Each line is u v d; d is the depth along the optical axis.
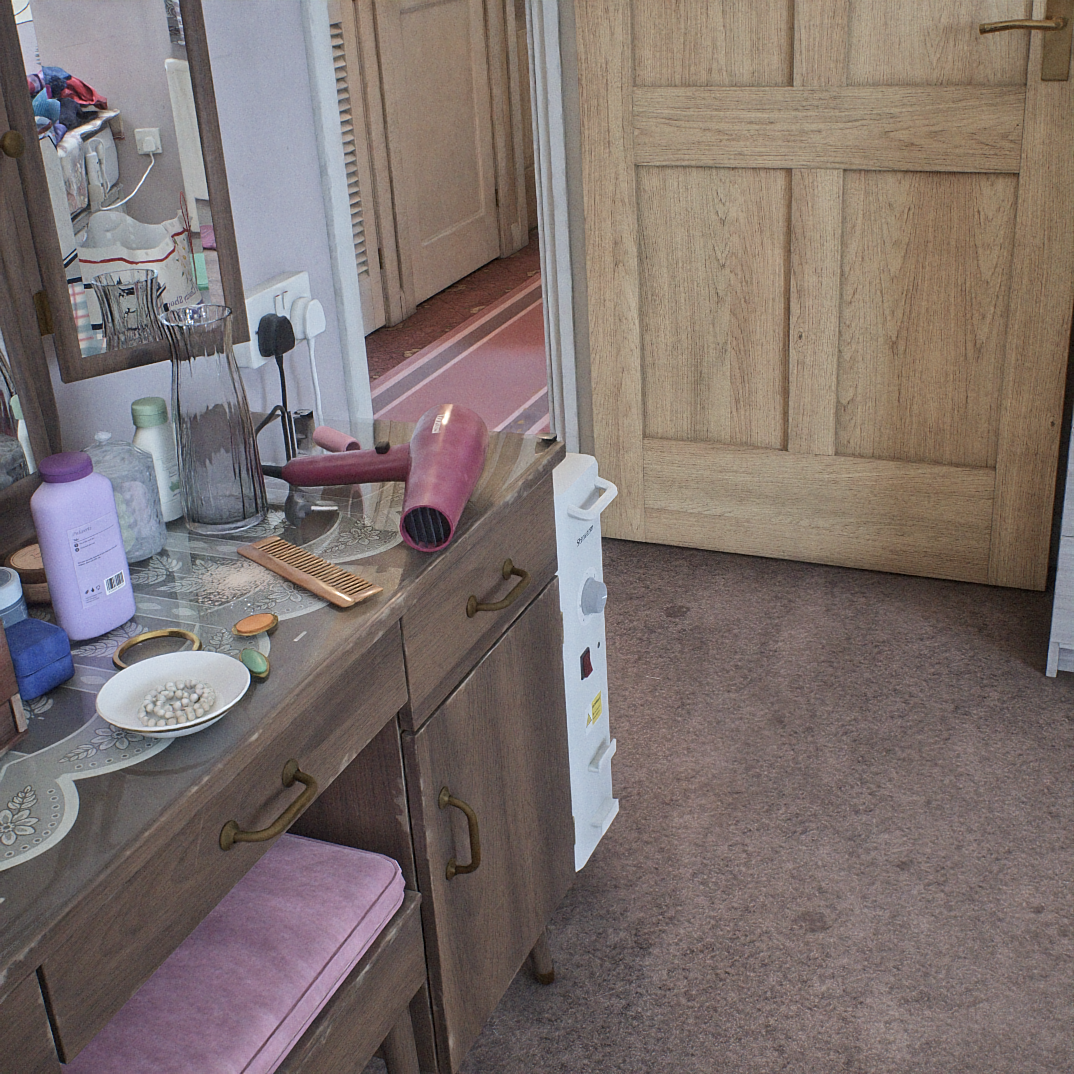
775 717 2.403
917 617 2.684
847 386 2.731
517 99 5.246
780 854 2.076
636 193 2.732
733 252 2.711
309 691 1.129
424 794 1.370
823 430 2.771
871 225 2.591
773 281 2.704
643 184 2.726
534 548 1.550
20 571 1.254
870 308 2.653
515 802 1.584
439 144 4.798
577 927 1.959
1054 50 2.344
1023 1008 1.777
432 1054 1.509
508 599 1.419
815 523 2.857
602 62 2.647
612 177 2.729
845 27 2.459
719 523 2.941
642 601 2.805
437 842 1.409
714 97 2.594
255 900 1.326
